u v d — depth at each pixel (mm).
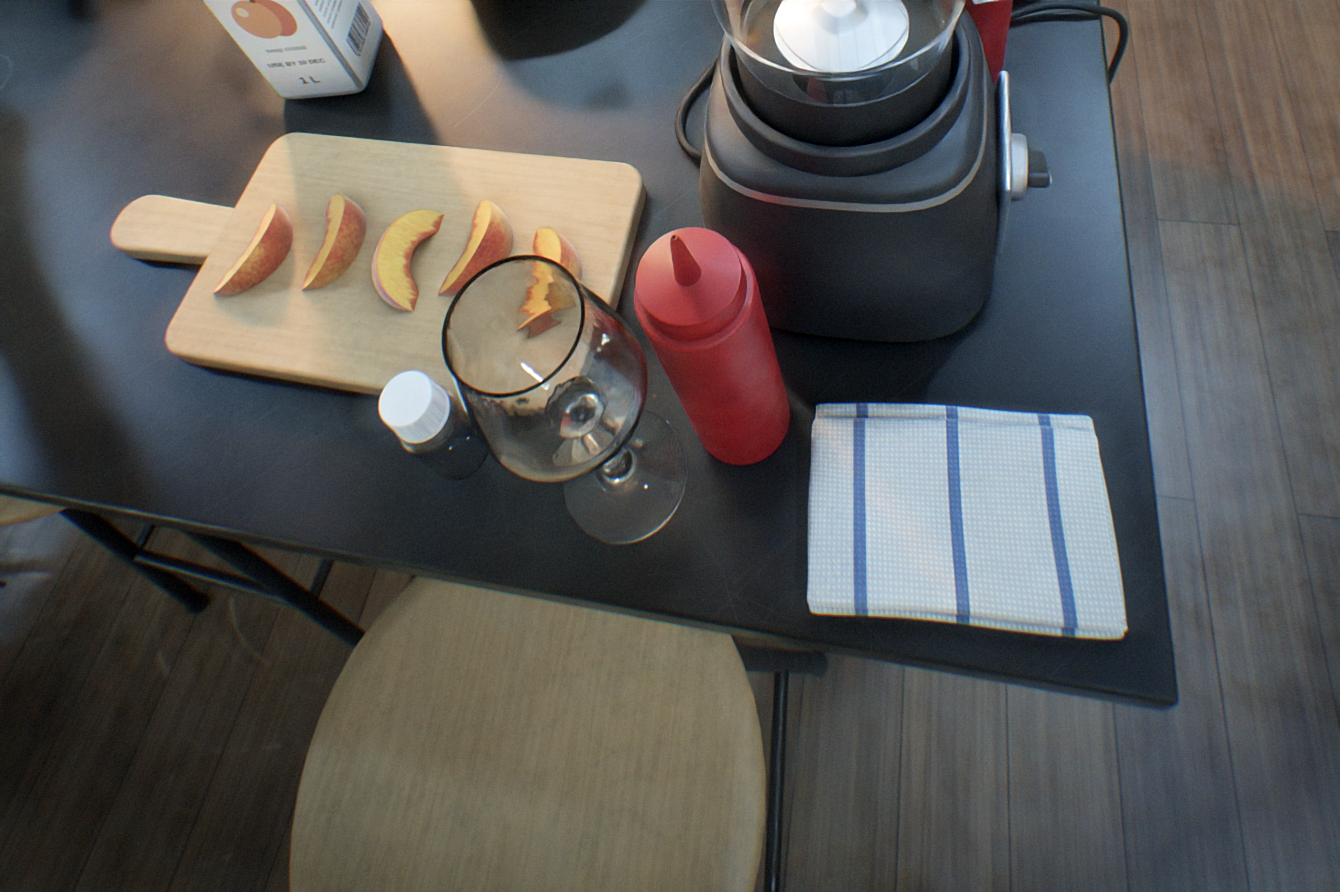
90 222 696
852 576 460
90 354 622
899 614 455
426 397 483
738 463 515
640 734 658
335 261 608
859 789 1116
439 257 613
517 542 508
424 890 619
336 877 629
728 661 681
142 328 630
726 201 488
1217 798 1064
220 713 1265
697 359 407
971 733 1135
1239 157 1587
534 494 523
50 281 666
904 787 1111
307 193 662
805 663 1087
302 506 537
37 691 1315
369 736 680
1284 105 1638
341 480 544
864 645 454
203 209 667
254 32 685
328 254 605
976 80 484
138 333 628
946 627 454
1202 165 1587
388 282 589
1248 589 1189
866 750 1139
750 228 488
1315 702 1106
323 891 625
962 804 1093
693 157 657
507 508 521
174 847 1175
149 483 559
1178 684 1137
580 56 734
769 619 467
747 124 465
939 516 472
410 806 650
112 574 1406
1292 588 1182
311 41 692
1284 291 1428
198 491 551
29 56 829
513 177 646
